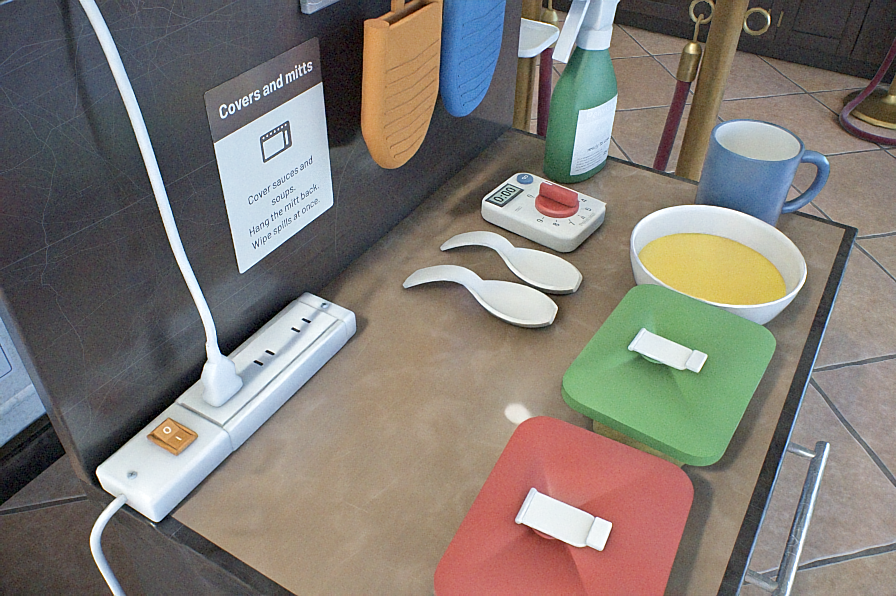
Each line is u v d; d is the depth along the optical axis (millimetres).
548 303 624
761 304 573
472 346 608
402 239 717
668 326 546
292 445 529
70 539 1418
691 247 671
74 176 404
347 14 555
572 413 556
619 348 528
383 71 542
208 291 529
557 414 555
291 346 569
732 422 480
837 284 680
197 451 494
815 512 1498
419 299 651
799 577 1390
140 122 399
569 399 497
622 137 2655
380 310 639
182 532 475
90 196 417
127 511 488
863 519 1488
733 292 624
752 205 686
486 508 427
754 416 558
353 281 668
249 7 470
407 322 628
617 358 520
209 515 485
